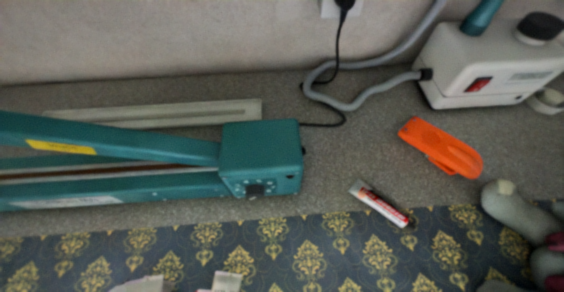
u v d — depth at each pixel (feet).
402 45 1.594
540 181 1.287
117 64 1.710
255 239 1.144
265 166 0.936
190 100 1.662
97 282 1.056
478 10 1.249
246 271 1.070
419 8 1.484
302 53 1.734
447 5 1.478
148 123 1.542
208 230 1.171
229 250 1.119
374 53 1.779
